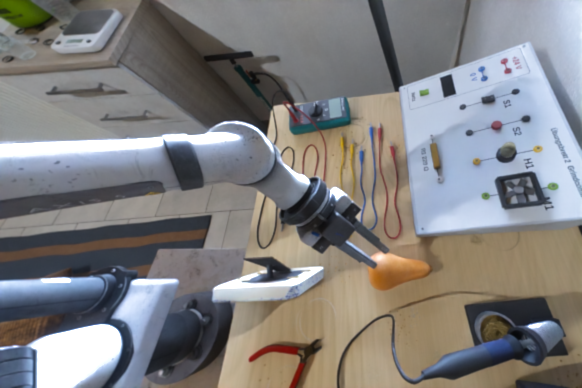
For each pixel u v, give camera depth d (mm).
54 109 1246
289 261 445
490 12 735
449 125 465
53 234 1449
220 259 590
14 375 276
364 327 383
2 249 1443
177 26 981
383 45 738
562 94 464
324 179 507
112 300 385
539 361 270
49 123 1351
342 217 258
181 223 1388
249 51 1014
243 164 199
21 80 817
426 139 473
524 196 358
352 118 571
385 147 527
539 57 523
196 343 475
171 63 942
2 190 127
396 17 973
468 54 936
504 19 657
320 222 253
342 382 362
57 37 763
